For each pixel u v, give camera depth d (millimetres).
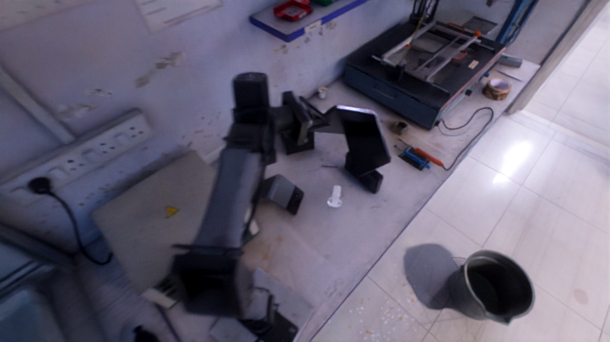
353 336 1344
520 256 1562
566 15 1685
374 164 666
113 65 635
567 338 1322
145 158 834
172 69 739
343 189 960
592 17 1677
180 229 692
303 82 1175
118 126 688
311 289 766
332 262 809
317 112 599
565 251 1574
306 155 1056
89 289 777
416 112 1093
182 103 818
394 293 1458
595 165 1932
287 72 1068
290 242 848
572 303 1414
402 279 1500
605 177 1870
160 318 730
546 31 1795
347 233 862
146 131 750
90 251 844
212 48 787
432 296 1445
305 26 768
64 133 631
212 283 382
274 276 788
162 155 872
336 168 1016
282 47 976
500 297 1407
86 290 776
